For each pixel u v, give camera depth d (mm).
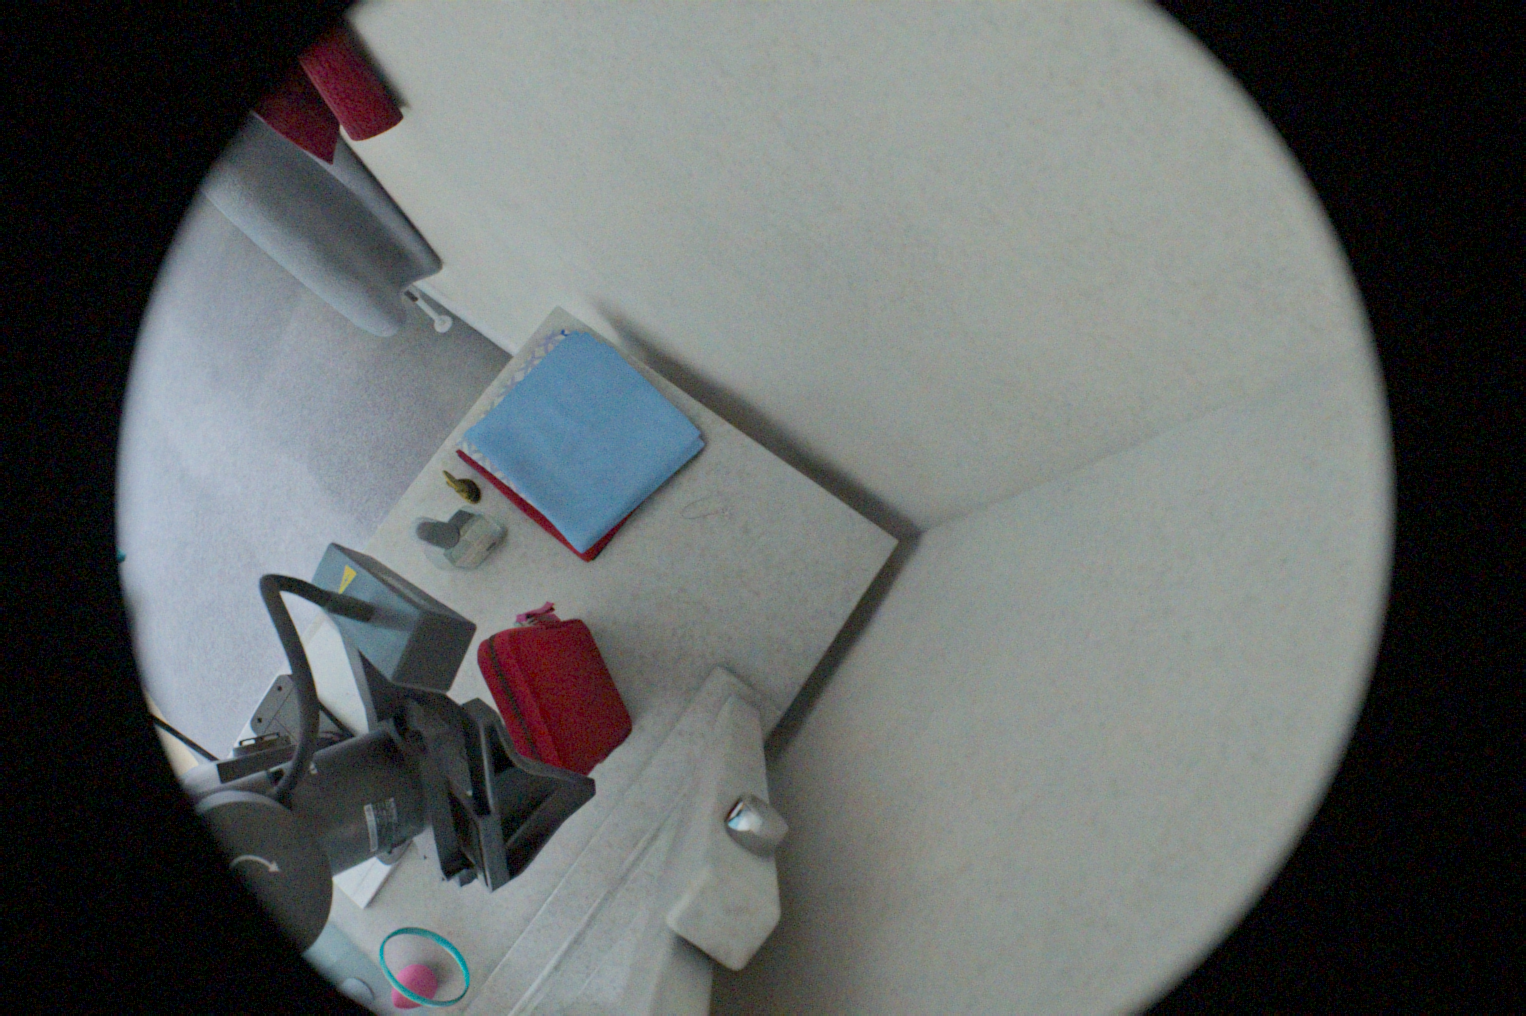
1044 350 229
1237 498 153
